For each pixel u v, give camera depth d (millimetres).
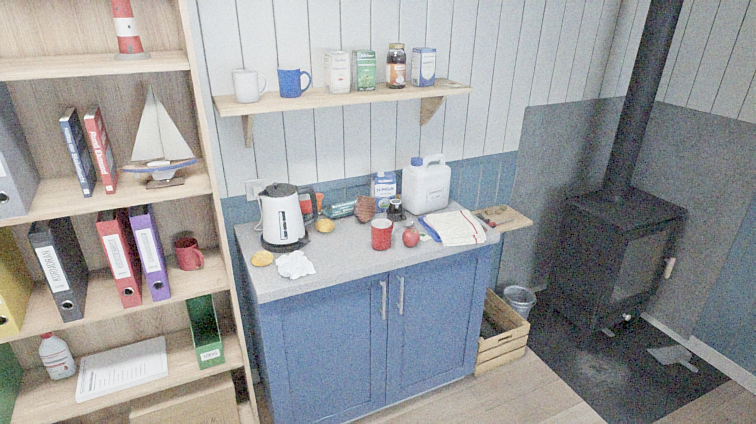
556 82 2189
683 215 2315
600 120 2427
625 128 2086
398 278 1632
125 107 1426
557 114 2269
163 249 1684
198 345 1779
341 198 1950
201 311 1841
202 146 1424
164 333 1841
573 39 2118
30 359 1647
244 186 1735
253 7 1477
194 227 1699
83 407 1513
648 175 2452
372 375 1831
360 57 1574
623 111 2083
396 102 1861
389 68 1645
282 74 1474
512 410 2067
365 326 1701
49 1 1233
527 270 2732
